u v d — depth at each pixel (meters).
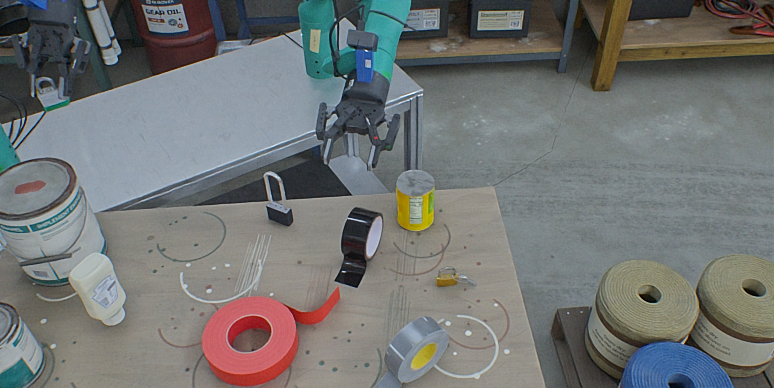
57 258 1.273
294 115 1.792
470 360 1.205
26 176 1.281
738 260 1.839
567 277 2.267
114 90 1.885
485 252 1.379
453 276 1.307
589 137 2.767
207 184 1.675
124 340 1.247
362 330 1.253
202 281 1.340
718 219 2.438
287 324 1.218
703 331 1.821
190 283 1.337
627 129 2.798
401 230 1.425
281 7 3.275
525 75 3.077
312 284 1.330
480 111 2.899
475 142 2.758
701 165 2.638
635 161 2.661
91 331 1.262
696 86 2.995
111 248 1.405
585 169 2.634
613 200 2.514
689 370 1.608
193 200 2.553
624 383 1.614
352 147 2.469
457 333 1.245
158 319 1.278
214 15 2.608
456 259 1.367
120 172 1.649
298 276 1.344
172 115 1.802
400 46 3.024
